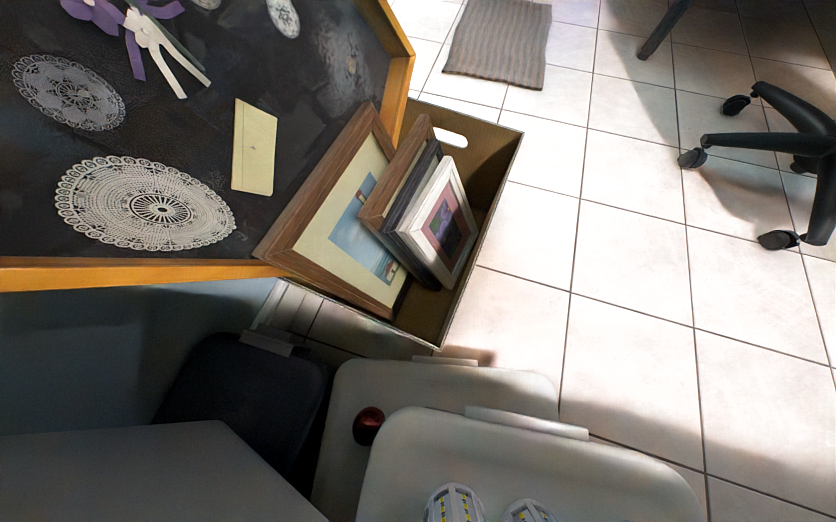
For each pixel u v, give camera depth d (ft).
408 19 3.325
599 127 2.630
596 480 0.615
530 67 2.947
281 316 1.736
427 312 1.891
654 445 1.609
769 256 2.100
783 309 1.936
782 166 2.454
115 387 0.936
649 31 3.263
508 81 2.832
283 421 1.052
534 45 3.100
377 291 1.607
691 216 2.239
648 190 2.339
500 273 2.030
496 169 1.711
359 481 1.116
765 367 1.783
